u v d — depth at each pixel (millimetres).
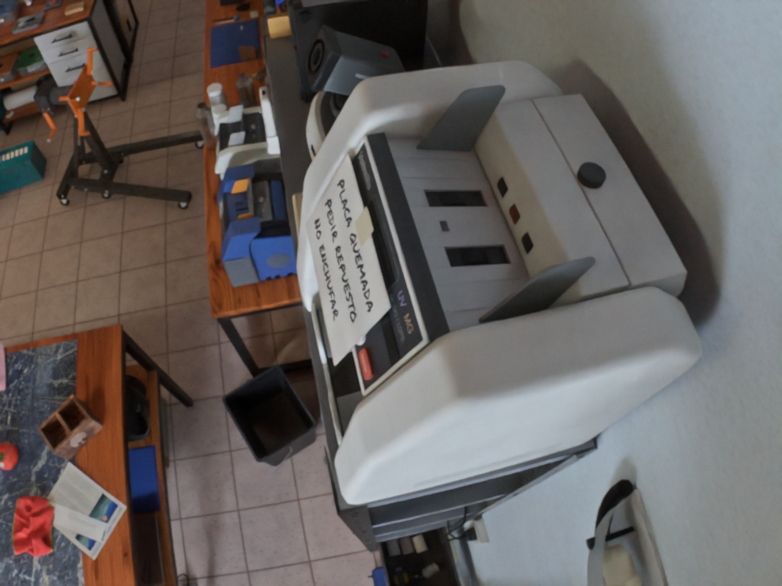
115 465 1630
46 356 1807
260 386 2509
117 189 3171
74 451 1622
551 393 318
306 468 2532
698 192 382
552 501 836
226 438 2592
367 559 2330
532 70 452
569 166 400
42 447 1641
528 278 401
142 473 1968
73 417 1674
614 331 327
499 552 1263
